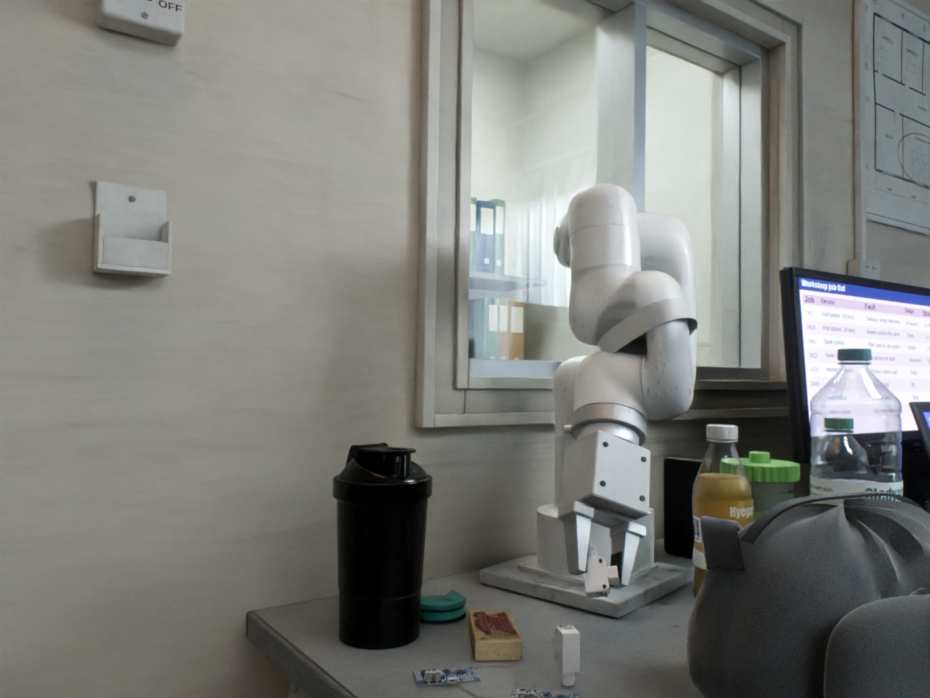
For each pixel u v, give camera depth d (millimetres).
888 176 1715
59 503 713
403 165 952
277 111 854
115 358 746
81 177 733
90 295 735
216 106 813
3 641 685
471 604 805
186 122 794
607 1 1254
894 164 1733
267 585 831
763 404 1384
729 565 521
